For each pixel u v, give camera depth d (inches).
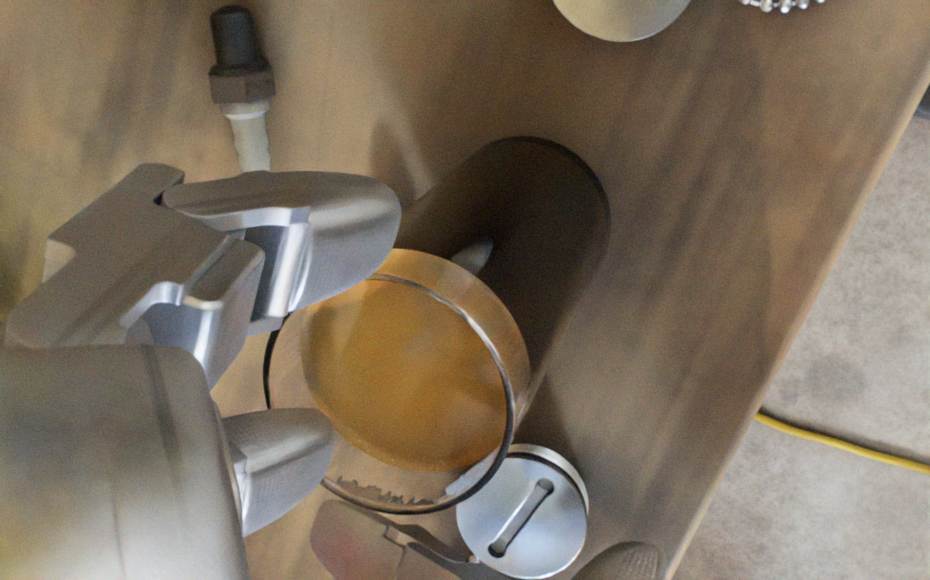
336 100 16.16
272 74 15.82
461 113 15.74
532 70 15.28
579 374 16.57
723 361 15.93
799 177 14.84
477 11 15.22
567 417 16.85
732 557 55.99
